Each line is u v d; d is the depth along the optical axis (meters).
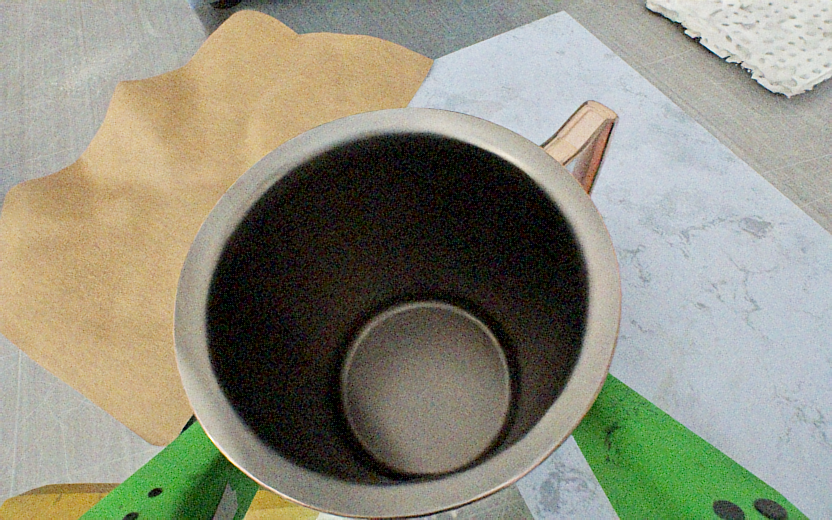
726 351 0.192
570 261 0.100
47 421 0.202
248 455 0.076
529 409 0.131
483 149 0.111
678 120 0.262
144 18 0.367
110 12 0.376
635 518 0.091
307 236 0.135
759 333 0.195
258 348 0.118
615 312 0.082
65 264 0.227
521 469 0.070
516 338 0.177
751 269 0.211
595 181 0.146
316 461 0.093
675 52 0.294
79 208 0.252
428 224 0.154
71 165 0.281
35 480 0.190
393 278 0.190
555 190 0.100
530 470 0.070
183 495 0.084
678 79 0.281
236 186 0.106
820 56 0.254
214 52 0.322
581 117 0.117
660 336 0.198
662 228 0.226
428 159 0.123
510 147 0.107
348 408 0.190
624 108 0.270
